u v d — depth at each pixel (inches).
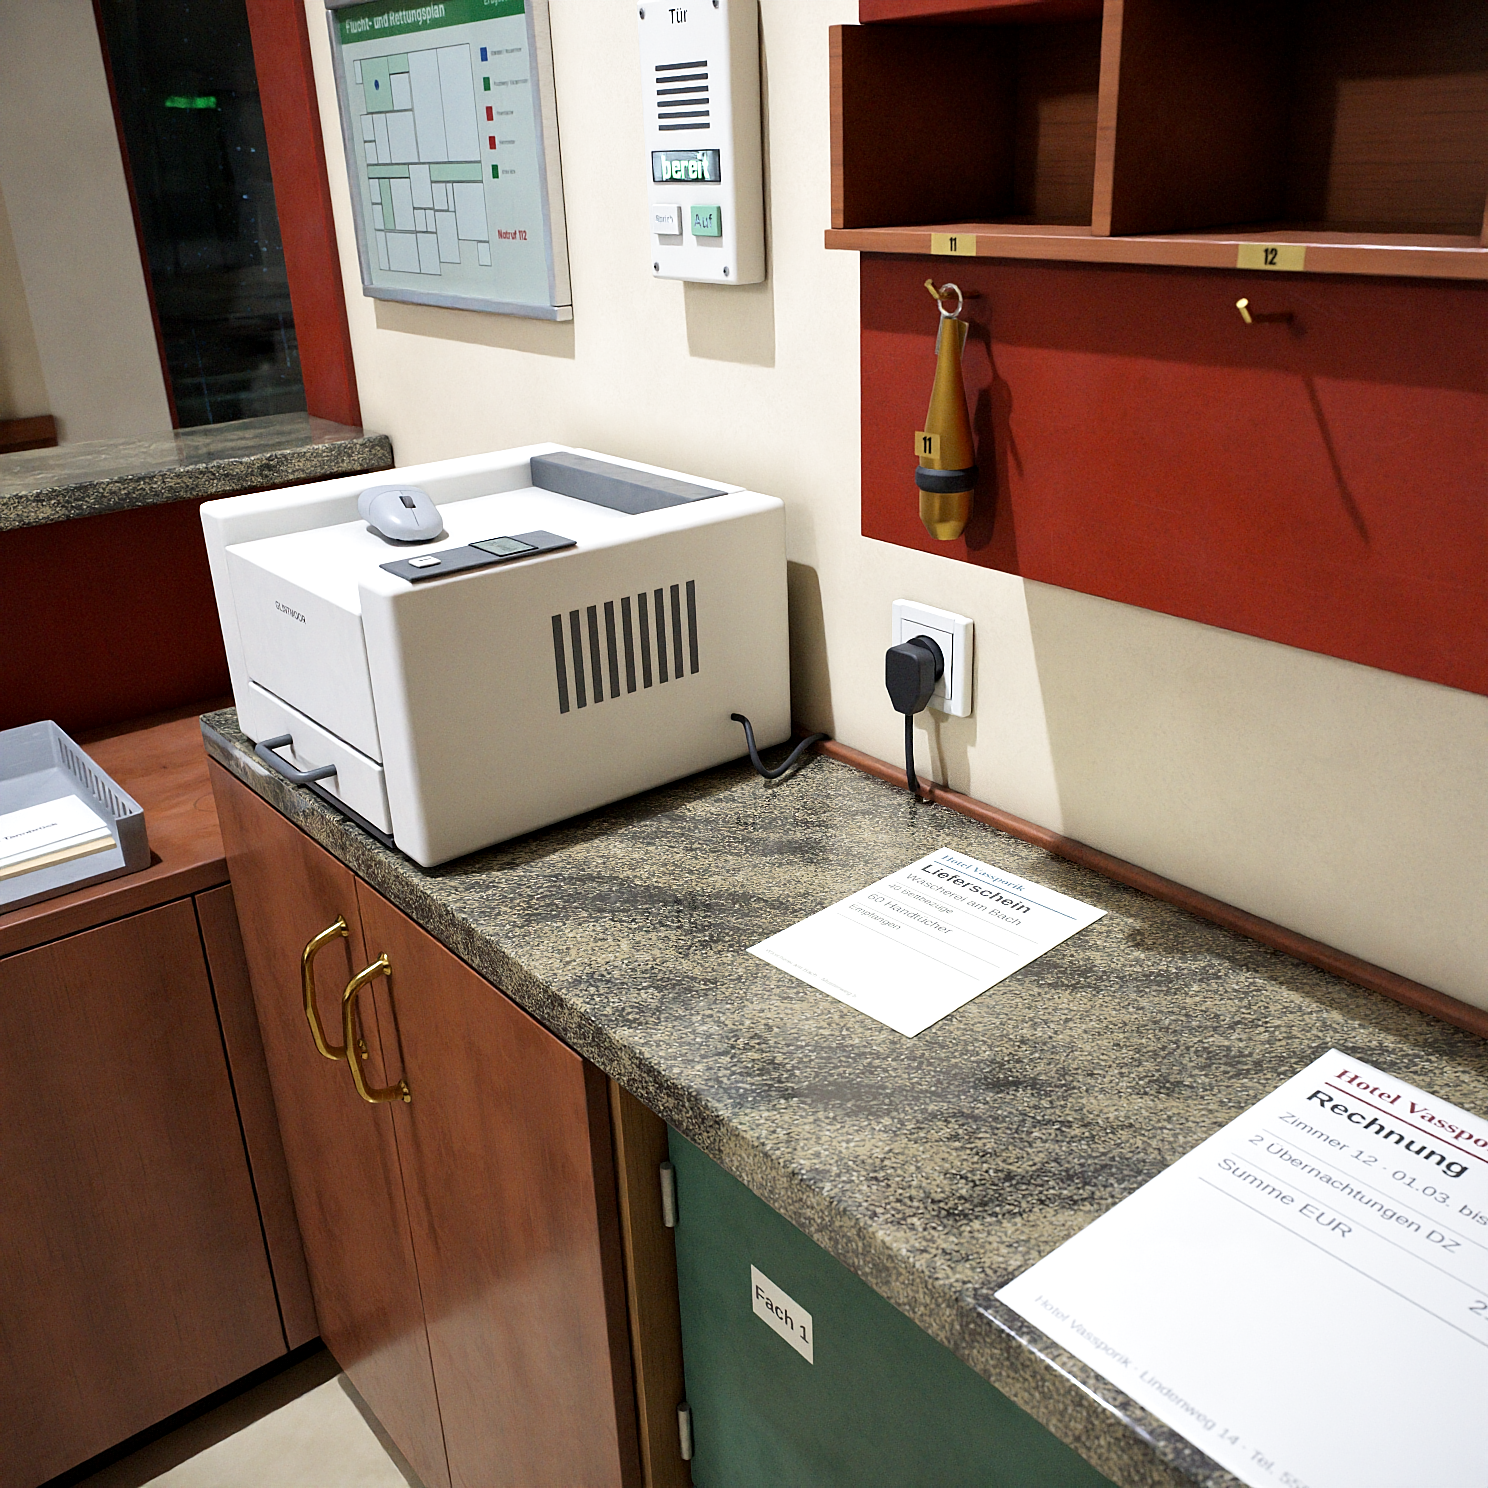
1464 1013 33.77
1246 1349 25.17
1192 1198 28.76
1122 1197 28.87
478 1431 52.40
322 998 53.03
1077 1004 35.30
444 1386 54.25
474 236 59.72
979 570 42.88
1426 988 34.73
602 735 45.19
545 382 59.19
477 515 51.57
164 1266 62.01
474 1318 49.21
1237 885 38.58
